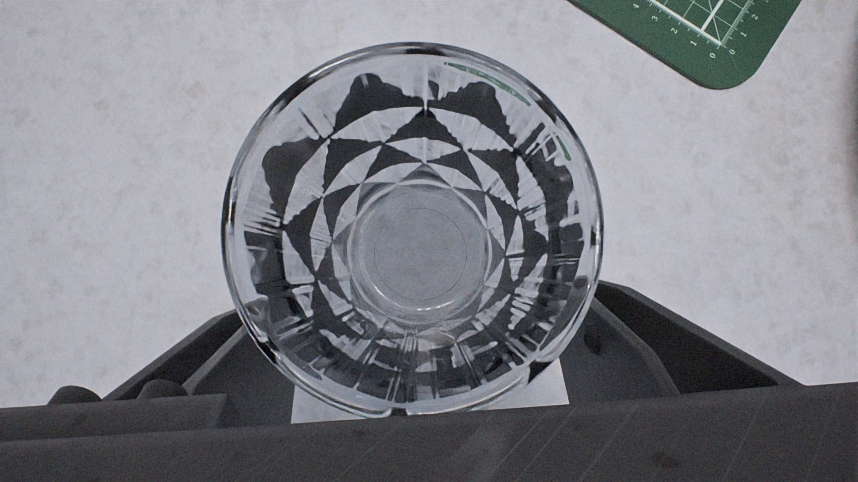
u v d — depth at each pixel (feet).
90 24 0.628
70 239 0.599
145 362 0.584
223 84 0.620
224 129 0.614
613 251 0.599
